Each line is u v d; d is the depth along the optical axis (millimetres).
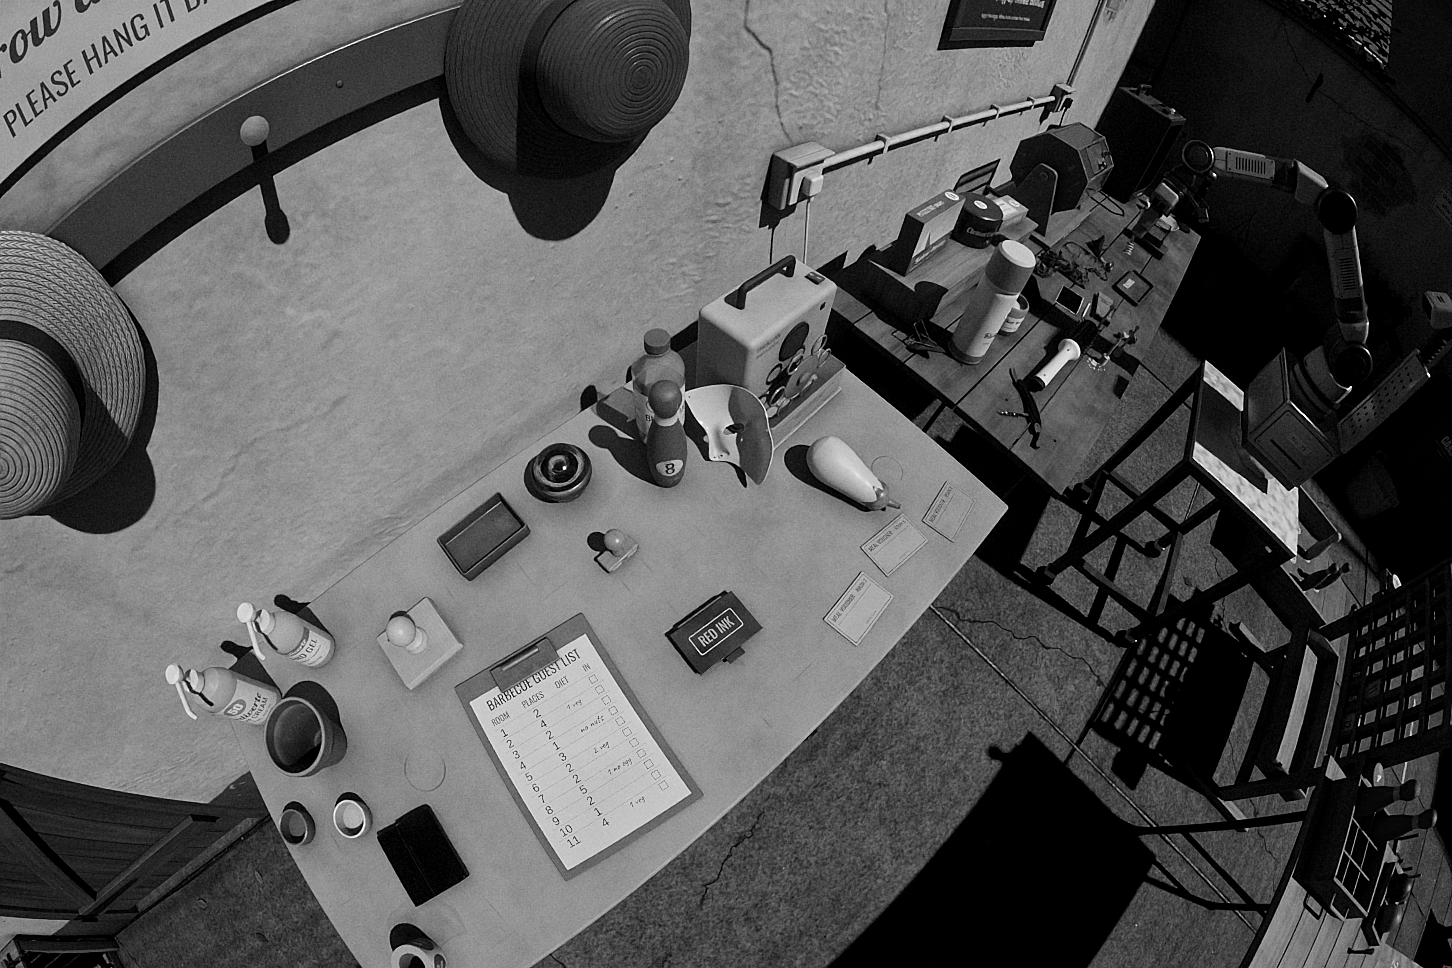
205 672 526
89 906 550
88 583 418
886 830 1264
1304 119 1766
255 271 434
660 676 755
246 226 395
